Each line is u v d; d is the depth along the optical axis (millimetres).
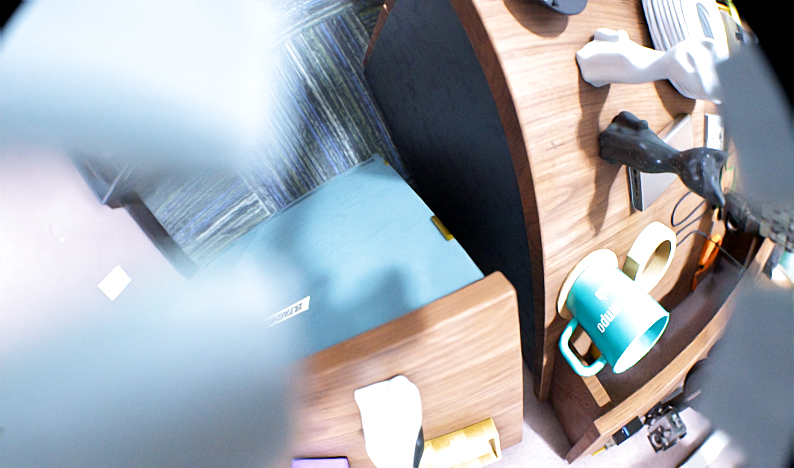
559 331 288
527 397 459
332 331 212
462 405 234
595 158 157
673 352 310
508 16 95
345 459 282
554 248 208
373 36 330
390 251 260
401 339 166
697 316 302
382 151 807
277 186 832
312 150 777
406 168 850
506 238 317
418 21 177
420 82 292
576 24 90
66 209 411
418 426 165
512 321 167
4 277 186
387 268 241
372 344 174
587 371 198
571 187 173
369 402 180
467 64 166
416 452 203
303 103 681
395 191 382
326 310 238
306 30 533
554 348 310
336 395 195
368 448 154
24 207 252
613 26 81
